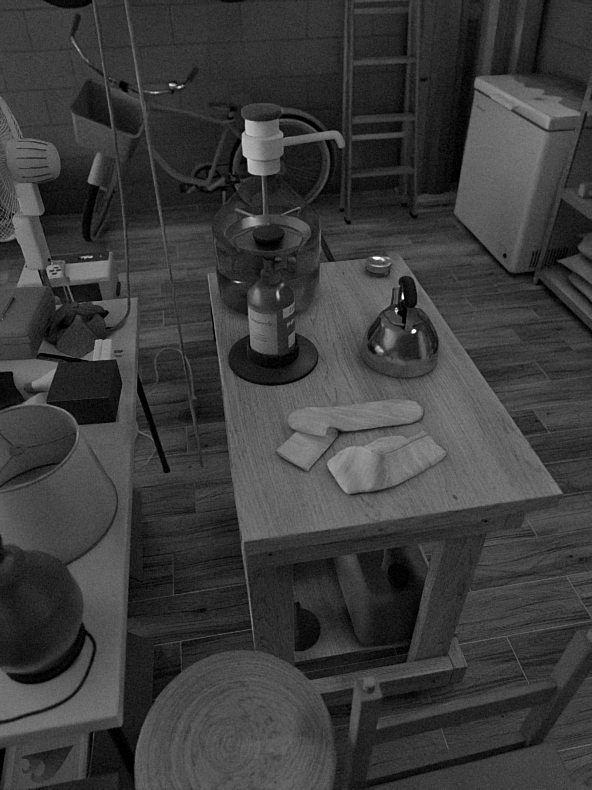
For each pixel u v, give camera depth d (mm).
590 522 2019
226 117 3480
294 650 1338
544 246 3124
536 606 1782
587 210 2751
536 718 1042
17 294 1614
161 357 2776
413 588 1380
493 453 1081
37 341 1536
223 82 3709
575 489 2131
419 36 3449
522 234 3128
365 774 1002
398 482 1023
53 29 3385
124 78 3602
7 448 1147
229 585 1848
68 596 845
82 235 3522
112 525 1114
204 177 3774
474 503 992
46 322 1608
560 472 2195
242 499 1004
